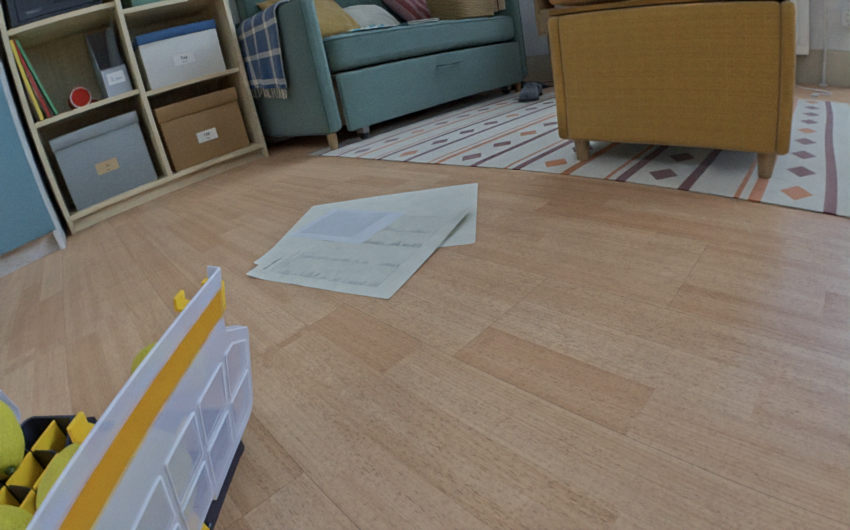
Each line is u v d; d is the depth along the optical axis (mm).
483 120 1715
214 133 1776
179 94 1898
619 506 279
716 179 774
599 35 817
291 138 2346
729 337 404
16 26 1125
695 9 671
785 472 261
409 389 434
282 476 356
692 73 729
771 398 324
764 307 431
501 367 440
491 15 2170
